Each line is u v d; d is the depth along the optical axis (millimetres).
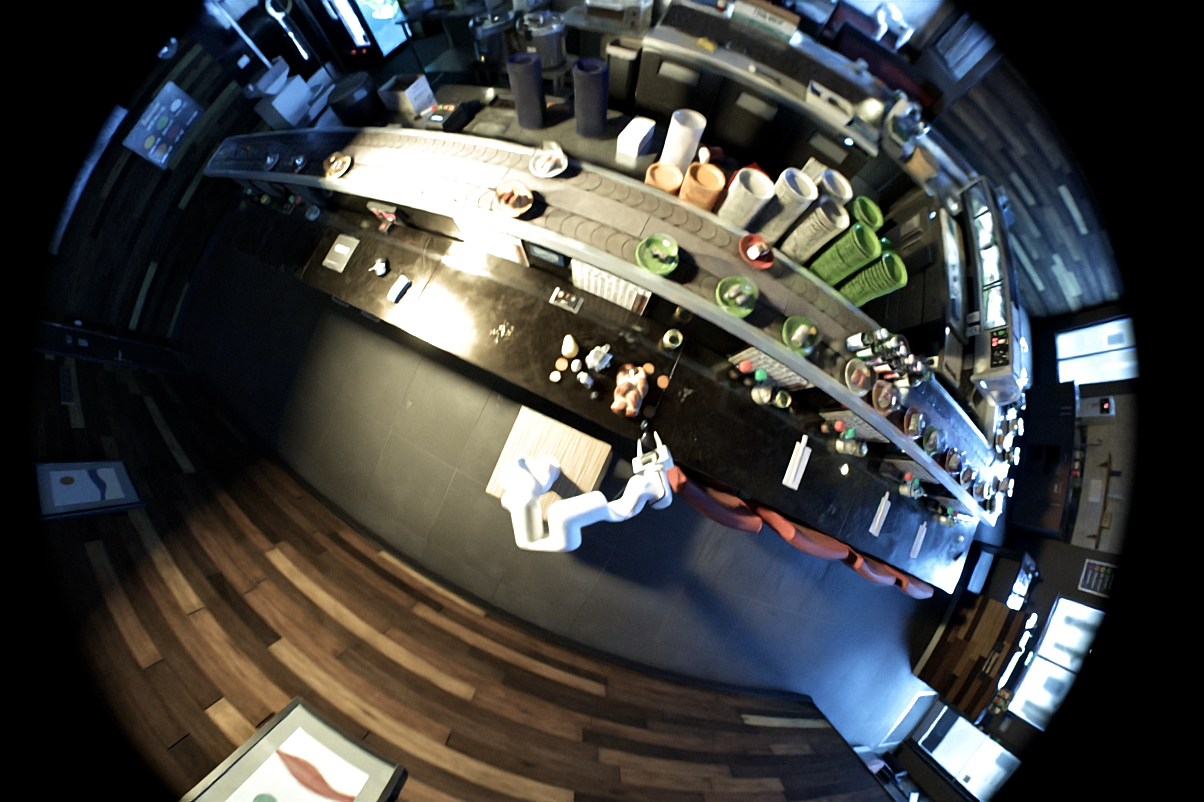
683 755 1103
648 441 1275
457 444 2011
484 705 1105
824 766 984
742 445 1268
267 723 446
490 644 1563
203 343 2104
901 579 1165
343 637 1046
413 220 1261
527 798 687
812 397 1171
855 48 1331
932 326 1231
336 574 1397
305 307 2082
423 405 2026
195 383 1862
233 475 1427
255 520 1281
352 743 590
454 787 630
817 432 1265
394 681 990
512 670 1425
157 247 1399
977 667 1096
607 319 1299
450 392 2027
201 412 1633
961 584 1859
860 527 1238
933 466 922
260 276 2115
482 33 1296
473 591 1965
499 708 1124
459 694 1106
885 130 1054
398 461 2012
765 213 1015
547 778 812
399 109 1193
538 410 2014
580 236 984
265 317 2090
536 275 1312
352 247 1334
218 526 1016
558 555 1971
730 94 1375
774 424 1270
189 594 601
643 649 1929
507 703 1176
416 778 600
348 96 985
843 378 951
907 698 1797
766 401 1234
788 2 1617
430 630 1435
